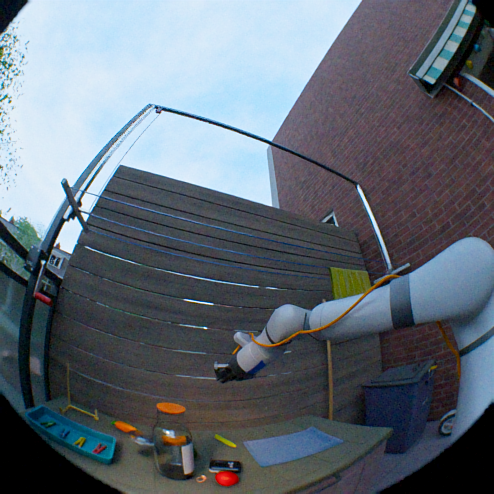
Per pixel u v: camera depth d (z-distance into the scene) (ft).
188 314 2.520
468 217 2.177
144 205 3.252
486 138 1.544
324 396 2.263
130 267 2.530
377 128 5.354
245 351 1.171
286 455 0.728
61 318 1.495
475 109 1.668
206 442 0.995
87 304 1.867
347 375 2.669
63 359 1.137
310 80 11.221
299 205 9.460
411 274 0.527
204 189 4.097
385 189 4.812
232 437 1.193
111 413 1.004
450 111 2.517
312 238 4.599
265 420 1.759
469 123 1.983
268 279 3.446
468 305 0.247
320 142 8.819
